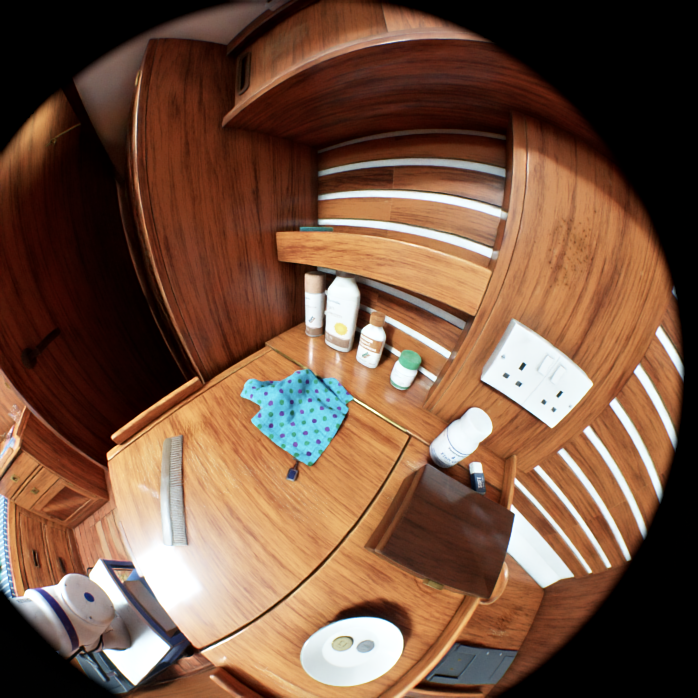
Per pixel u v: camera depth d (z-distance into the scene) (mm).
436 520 120
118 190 298
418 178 165
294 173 256
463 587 58
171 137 81
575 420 77
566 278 54
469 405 225
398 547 109
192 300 271
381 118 98
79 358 243
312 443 257
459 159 97
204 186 174
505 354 139
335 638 61
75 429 188
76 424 195
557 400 92
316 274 368
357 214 292
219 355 370
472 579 60
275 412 268
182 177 141
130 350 510
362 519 179
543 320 98
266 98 66
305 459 237
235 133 133
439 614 60
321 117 116
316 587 118
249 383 310
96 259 292
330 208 328
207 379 372
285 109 94
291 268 400
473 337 182
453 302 182
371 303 385
